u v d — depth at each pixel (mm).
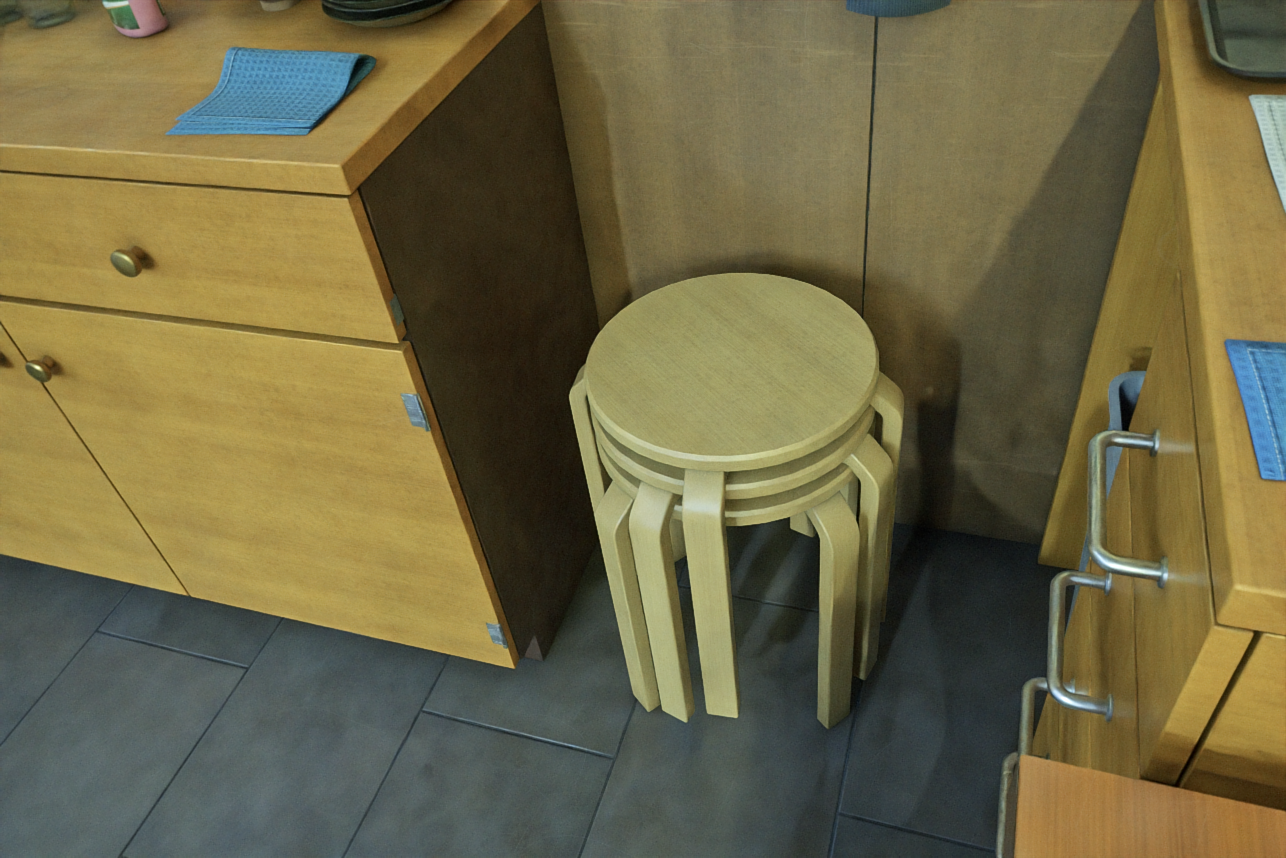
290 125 896
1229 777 533
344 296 950
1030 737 819
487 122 1077
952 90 1087
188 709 1476
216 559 1412
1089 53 1018
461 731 1397
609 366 1119
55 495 1430
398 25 1059
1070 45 1019
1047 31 1016
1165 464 612
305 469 1179
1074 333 1248
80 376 1191
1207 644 472
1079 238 1159
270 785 1369
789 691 1385
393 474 1130
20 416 1303
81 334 1130
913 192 1184
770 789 1284
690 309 1180
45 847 1339
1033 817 484
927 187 1174
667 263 1370
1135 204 1073
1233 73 761
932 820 1231
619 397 1078
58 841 1344
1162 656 551
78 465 1346
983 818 1226
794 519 1524
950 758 1287
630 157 1272
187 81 1012
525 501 1312
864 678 1333
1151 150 1028
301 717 1444
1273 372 529
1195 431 554
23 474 1416
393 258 939
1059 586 746
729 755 1325
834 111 1145
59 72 1073
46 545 1559
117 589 1668
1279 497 471
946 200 1178
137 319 1078
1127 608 667
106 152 913
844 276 1295
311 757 1394
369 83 956
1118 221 1131
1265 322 562
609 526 1131
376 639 1531
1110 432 653
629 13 1141
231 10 1159
